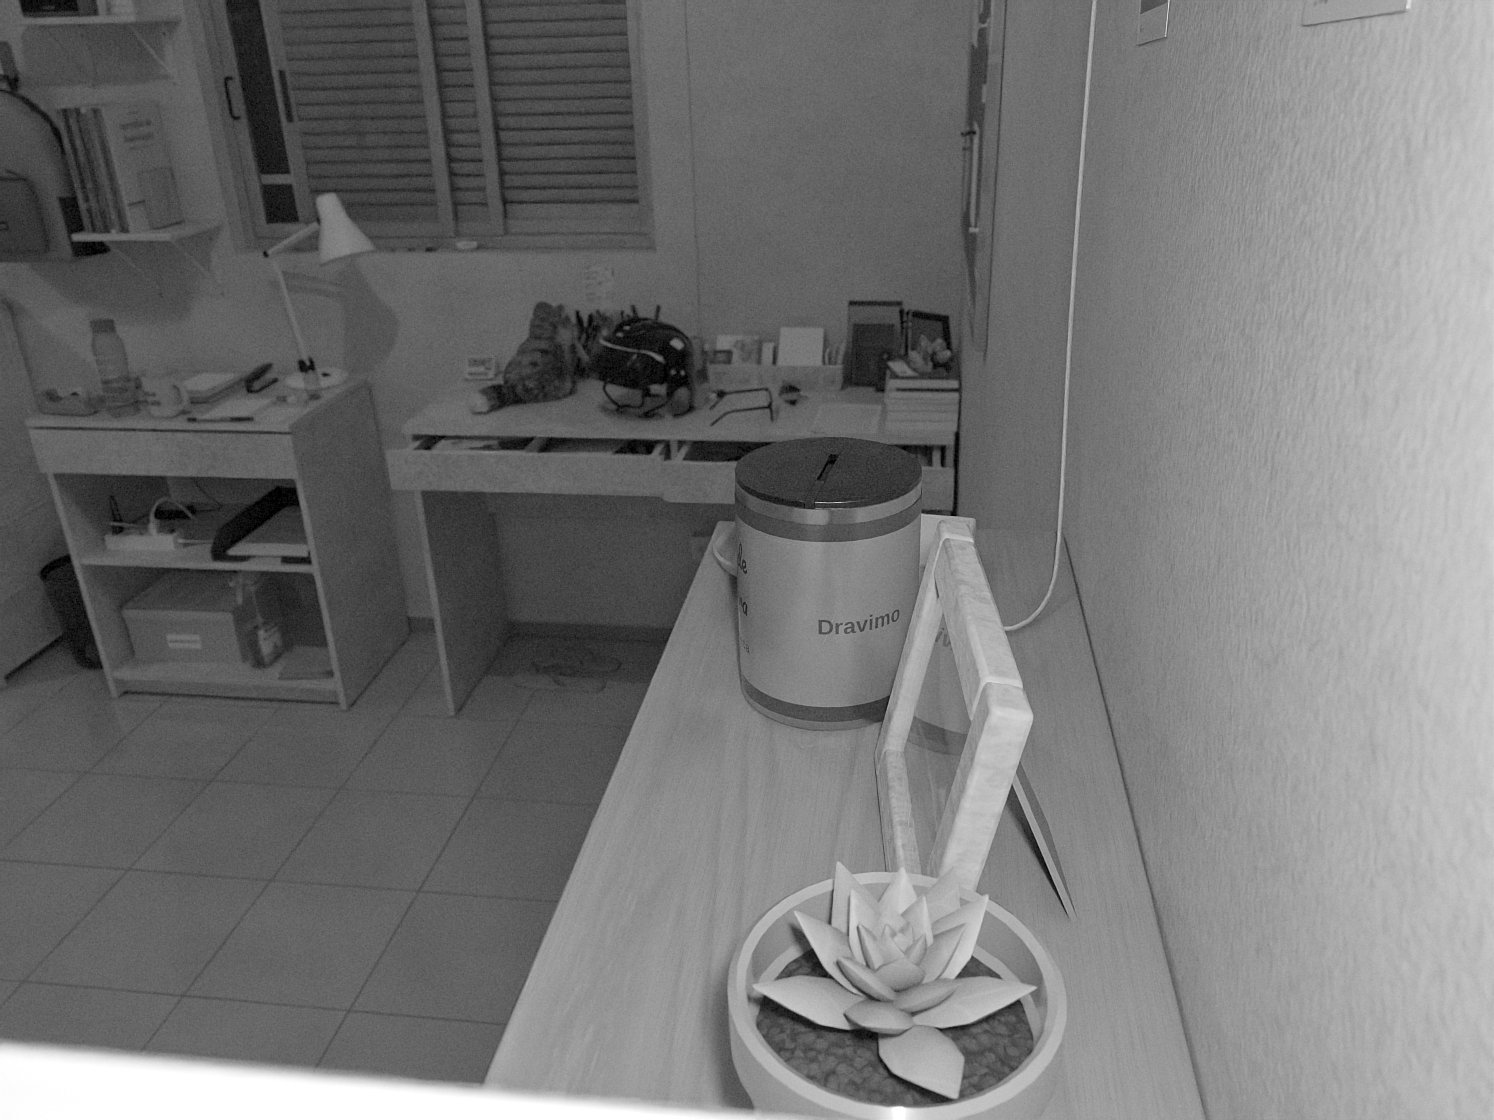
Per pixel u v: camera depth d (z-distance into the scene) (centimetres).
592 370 257.2
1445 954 18.5
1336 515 24.0
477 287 294.1
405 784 270.6
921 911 26.5
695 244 281.6
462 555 297.1
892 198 271.8
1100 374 56.3
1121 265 51.3
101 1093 7.7
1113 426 52.0
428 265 293.5
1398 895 20.4
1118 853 41.9
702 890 40.7
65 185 286.2
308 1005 210.5
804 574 46.4
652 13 262.4
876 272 279.2
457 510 292.8
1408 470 20.5
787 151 270.7
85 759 283.4
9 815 263.9
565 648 324.5
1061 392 71.7
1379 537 21.7
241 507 318.5
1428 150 20.2
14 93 282.2
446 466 254.9
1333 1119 23.0
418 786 269.8
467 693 303.6
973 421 188.3
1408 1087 19.7
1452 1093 18.1
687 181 276.5
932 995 24.8
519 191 294.2
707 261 283.6
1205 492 35.0
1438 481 19.3
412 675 315.7
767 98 266.5
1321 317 25.3
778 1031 27.1
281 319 304.8
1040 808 42.7
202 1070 7.8
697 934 38.8
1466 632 18.2
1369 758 21.8
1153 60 45.5
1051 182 81.6
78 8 263.2
